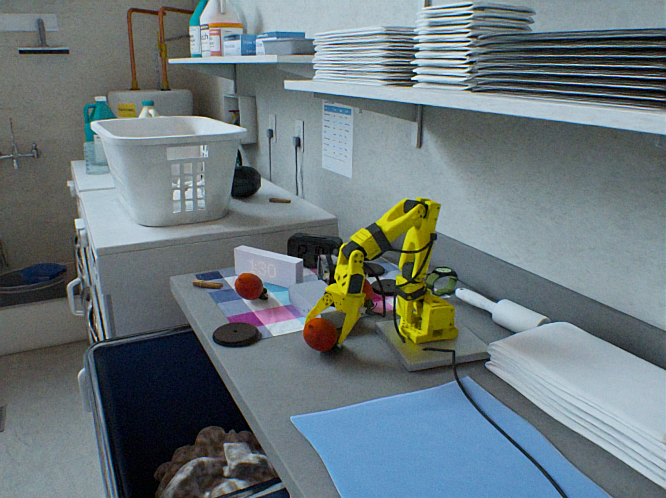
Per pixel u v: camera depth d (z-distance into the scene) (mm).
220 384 1374
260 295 1172
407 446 725
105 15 2989
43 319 2729
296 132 2064
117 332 1399
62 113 3038
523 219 1113
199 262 1446
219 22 2059
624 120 533
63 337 2804
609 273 948
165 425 1331
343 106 1719
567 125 983
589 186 960
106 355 1214
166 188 1444
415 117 1370
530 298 1099
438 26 908
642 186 869
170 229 1467
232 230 1466
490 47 757
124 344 1243
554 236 1047
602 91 610
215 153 1467
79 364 2632
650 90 578
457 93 784
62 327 2786
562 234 1029
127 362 1250
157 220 1479
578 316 997
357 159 1690
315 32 1821
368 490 646
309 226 1567
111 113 2352
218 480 1166
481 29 846
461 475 672
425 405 812
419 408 805
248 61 1569
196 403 1356
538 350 874
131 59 2906
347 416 784
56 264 3026
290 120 2113
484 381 885
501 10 849
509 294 1151
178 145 1408
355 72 1109
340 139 1768
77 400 2348
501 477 669
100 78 3074
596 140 934
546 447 720
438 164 1337
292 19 1969
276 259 1237
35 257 3196
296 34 1696
